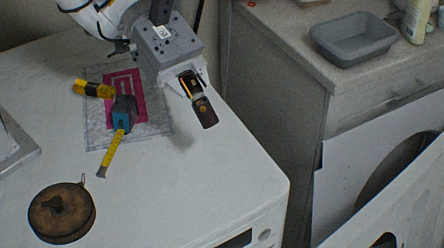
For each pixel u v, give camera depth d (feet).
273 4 4.432
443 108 4.080
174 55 2.163
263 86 4.708
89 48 3.580
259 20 4.235
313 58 3.737
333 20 3.808
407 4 3.814
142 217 2.376
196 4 4.888
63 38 3.719
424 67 4.178
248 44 4.691
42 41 3.706
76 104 3.068
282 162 4.895
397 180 3.464
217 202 2.442
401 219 3.901
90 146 2.749
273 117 4.738
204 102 2.164
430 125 4.094
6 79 3.324
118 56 3.476
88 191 2.416
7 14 3.917
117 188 2.523
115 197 2.475
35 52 3.584
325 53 3.696
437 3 4.311
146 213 2.395
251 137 2.796
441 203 4.112
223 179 2.559
